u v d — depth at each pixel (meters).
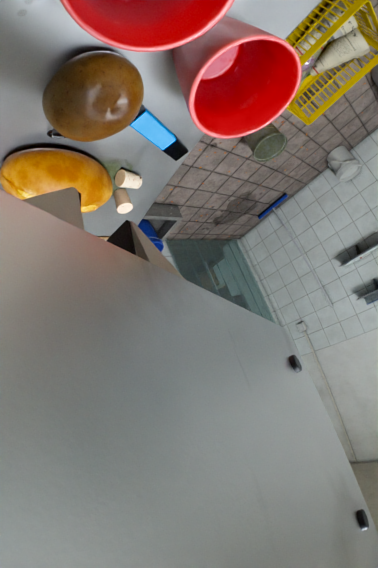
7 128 0.201
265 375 0.054
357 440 2.270
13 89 0.169
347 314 2.306
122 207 0.367
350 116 1.571
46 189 0.237
